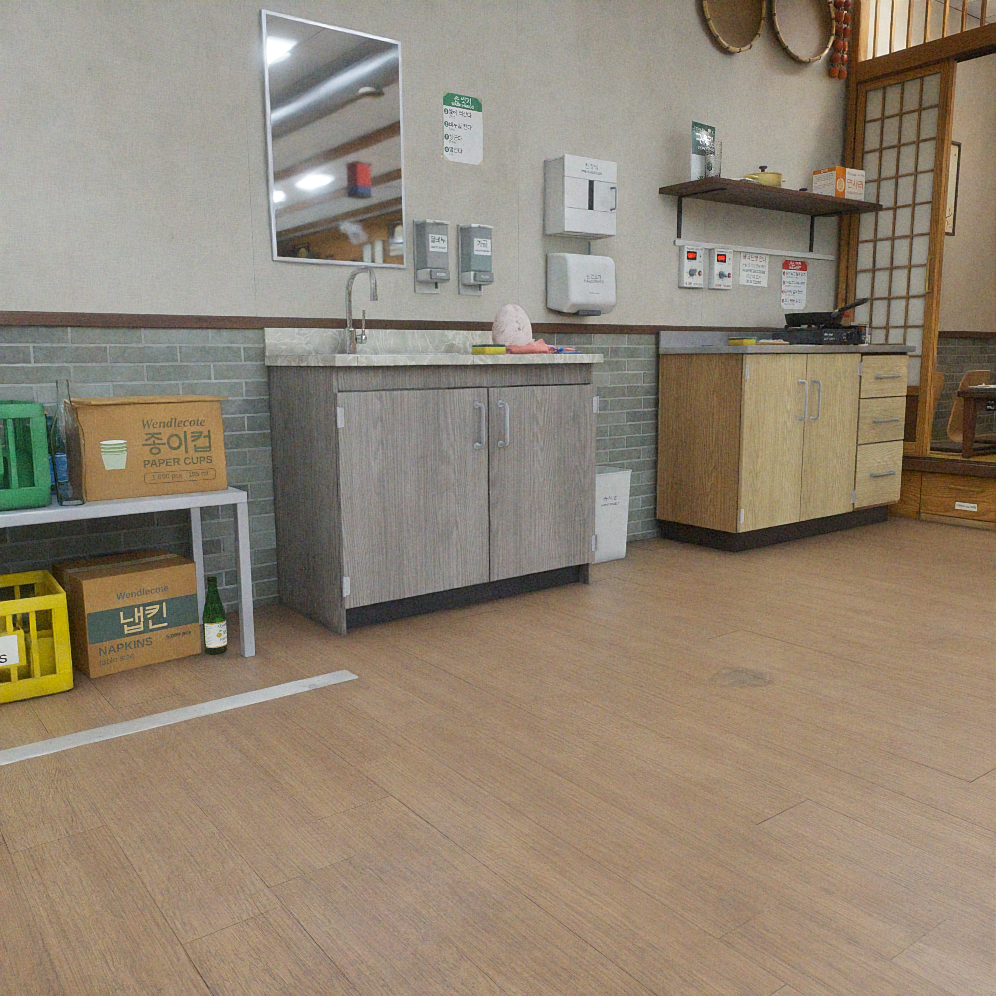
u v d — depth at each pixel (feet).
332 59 9.487
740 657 8.026
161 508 7.522
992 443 16.374
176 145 8.720
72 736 6.424
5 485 7.127
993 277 18.589
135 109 8.465
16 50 7.845
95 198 8.350
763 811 5.315
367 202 9.920
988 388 14.218
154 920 4.336
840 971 3.938
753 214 13.892
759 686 7.319
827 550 12.395
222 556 9.483
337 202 9.710
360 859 4.844
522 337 10.066
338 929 4.249
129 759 6.079
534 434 9.785
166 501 7.540
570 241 11.788
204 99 8.825
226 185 9.049
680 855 4.852
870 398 13.604
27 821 5.278
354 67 9.644
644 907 4.399
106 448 7.454
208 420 7.876
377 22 9.810
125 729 6.534
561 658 8.035
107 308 8.523
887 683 7.370
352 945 4.133
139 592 7.823
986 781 5.680
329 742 6.319
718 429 12.183
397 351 10.373
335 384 8.371
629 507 13.044
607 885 4.583
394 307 10.349
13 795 5.596
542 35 11.130
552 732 6.449
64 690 7.289
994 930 4.217
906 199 14.253
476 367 9.300
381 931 4.232
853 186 14.127
